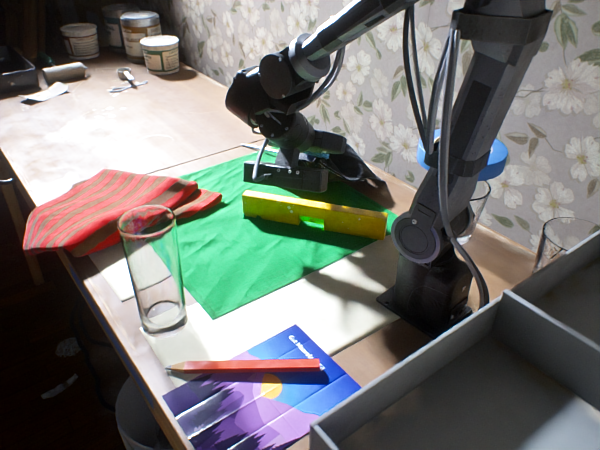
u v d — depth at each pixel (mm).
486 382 433
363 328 632
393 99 942
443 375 439
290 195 893
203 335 621
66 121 1160
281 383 562
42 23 2544
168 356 593
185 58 1588
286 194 896
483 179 683
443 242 563
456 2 775
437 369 441
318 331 627
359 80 998
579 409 412
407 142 949
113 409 1441
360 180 871
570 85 680
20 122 1154
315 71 608
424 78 869
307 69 604
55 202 866
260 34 1218
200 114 1200
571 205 733
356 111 1034
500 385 431
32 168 973
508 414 408
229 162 996
